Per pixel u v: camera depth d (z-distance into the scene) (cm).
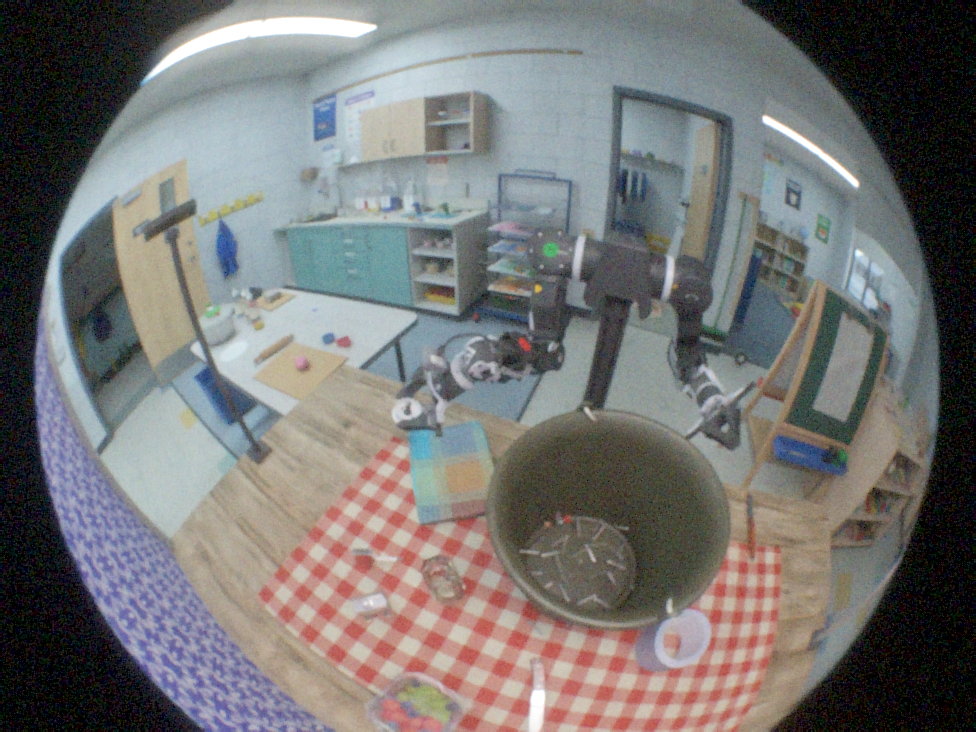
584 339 263.8
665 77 136.2
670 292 59.5
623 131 436.3
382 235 253.1
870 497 69.1
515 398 208.4
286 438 72.4
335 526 55.5
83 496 10.8
